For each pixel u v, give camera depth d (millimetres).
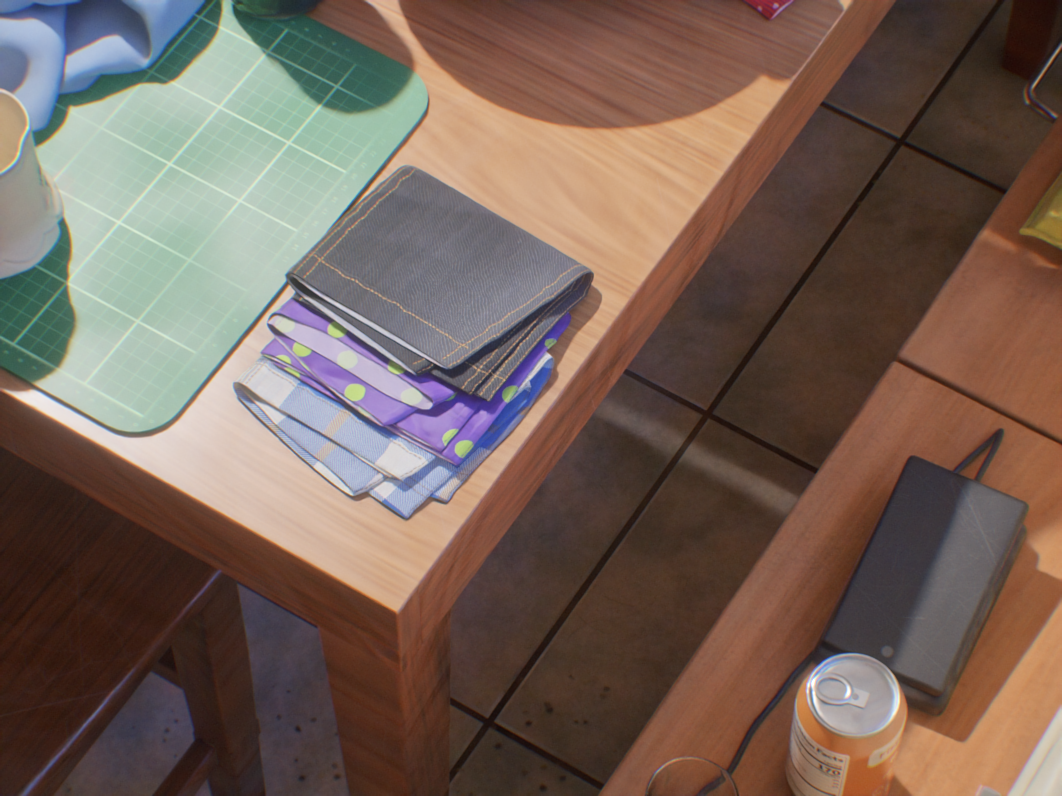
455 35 1808
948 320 2049
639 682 2414
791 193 2676
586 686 2412
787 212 2665
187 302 1699
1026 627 1923
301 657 2424
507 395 1657
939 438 1999
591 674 2418
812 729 1759
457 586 1671
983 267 2073
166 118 1769
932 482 1916
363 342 1669
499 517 1680
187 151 1756
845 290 2621
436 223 1710
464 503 1633
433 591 1636
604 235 1730
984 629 1922
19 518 1966
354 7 1819
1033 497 1975
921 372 2033
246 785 2231
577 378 1687
